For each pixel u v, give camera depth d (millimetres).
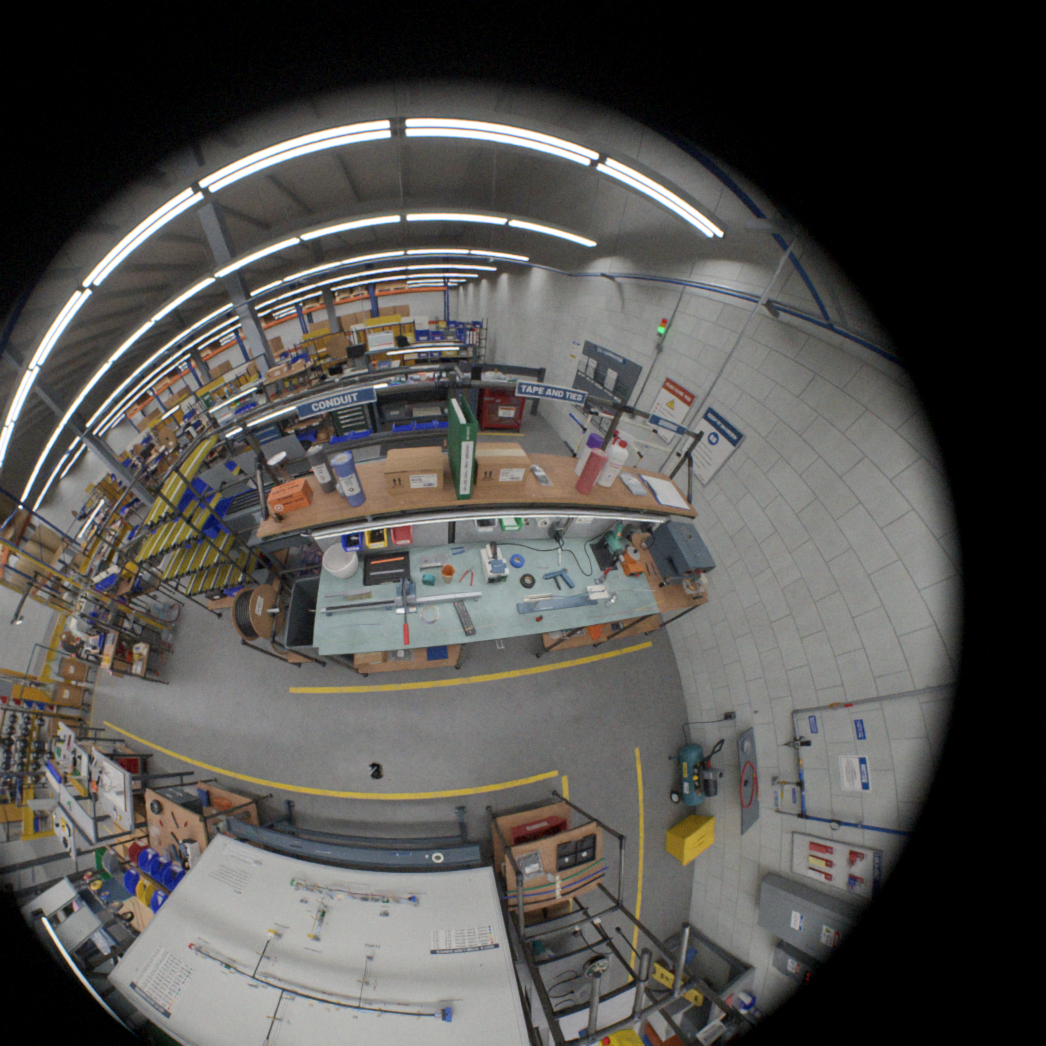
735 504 1040
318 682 2006
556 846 883
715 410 890
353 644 1229
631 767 1572
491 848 1391
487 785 1640
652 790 1432
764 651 884
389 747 1786
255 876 594
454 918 541
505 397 3029
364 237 2981
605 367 1925
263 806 1475
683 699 1767
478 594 1297
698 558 1119
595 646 2071
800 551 542
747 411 622
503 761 1718
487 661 2069
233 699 1901
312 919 462
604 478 833
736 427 774
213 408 2304
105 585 1193
